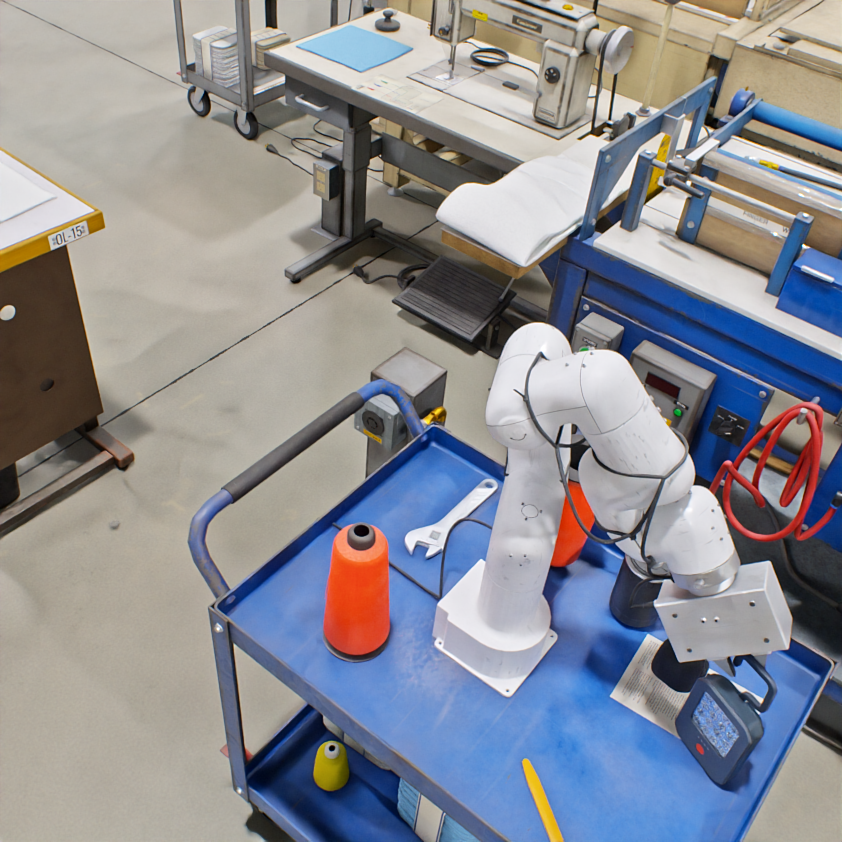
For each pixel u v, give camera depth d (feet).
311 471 7.945
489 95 7.833
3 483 7.215
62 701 6.231
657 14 8.357
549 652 4.259
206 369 8.780
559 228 5.231
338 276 10.060
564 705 4.069
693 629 3.537
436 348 9.305
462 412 8.650
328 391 8.702
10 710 6.153
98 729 6.110
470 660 4.107
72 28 14.185
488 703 4.045
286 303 9.631
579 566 4.639
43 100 12.413
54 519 7.336
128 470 7.775
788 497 5.167
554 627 4.361
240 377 8.739
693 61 8.183
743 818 3.765
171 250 10.145
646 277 5.174
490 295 9.327
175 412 8.324
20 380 6.519
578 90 7.312
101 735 6.082
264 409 8.451
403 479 4.965
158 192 10.985
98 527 7.316
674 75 8.357
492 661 4.026
